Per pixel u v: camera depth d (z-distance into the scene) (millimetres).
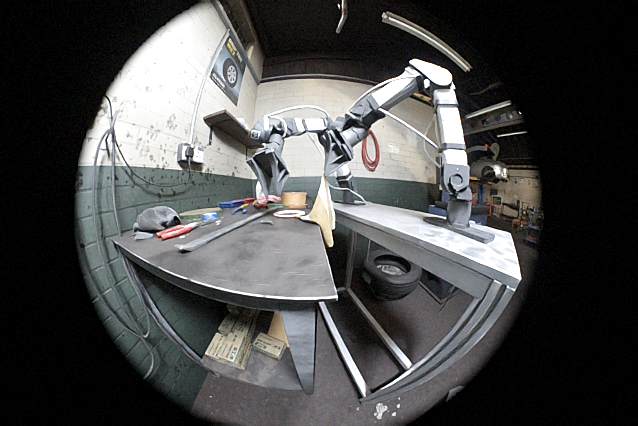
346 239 1420
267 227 287
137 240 135
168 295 289
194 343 301
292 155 1268
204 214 369
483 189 3185
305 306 109
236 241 201
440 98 138
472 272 79
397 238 235
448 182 179
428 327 490
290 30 662
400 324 620
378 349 481
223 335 422
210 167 650
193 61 238
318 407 175
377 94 253
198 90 380
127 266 135
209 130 578
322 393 258
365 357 449
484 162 1990
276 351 396
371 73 1101
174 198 402
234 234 235
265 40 721
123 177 147
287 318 113
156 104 190
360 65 1078
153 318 158
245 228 277
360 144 1243
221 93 576
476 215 520
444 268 126
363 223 361
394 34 514
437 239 161
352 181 651
